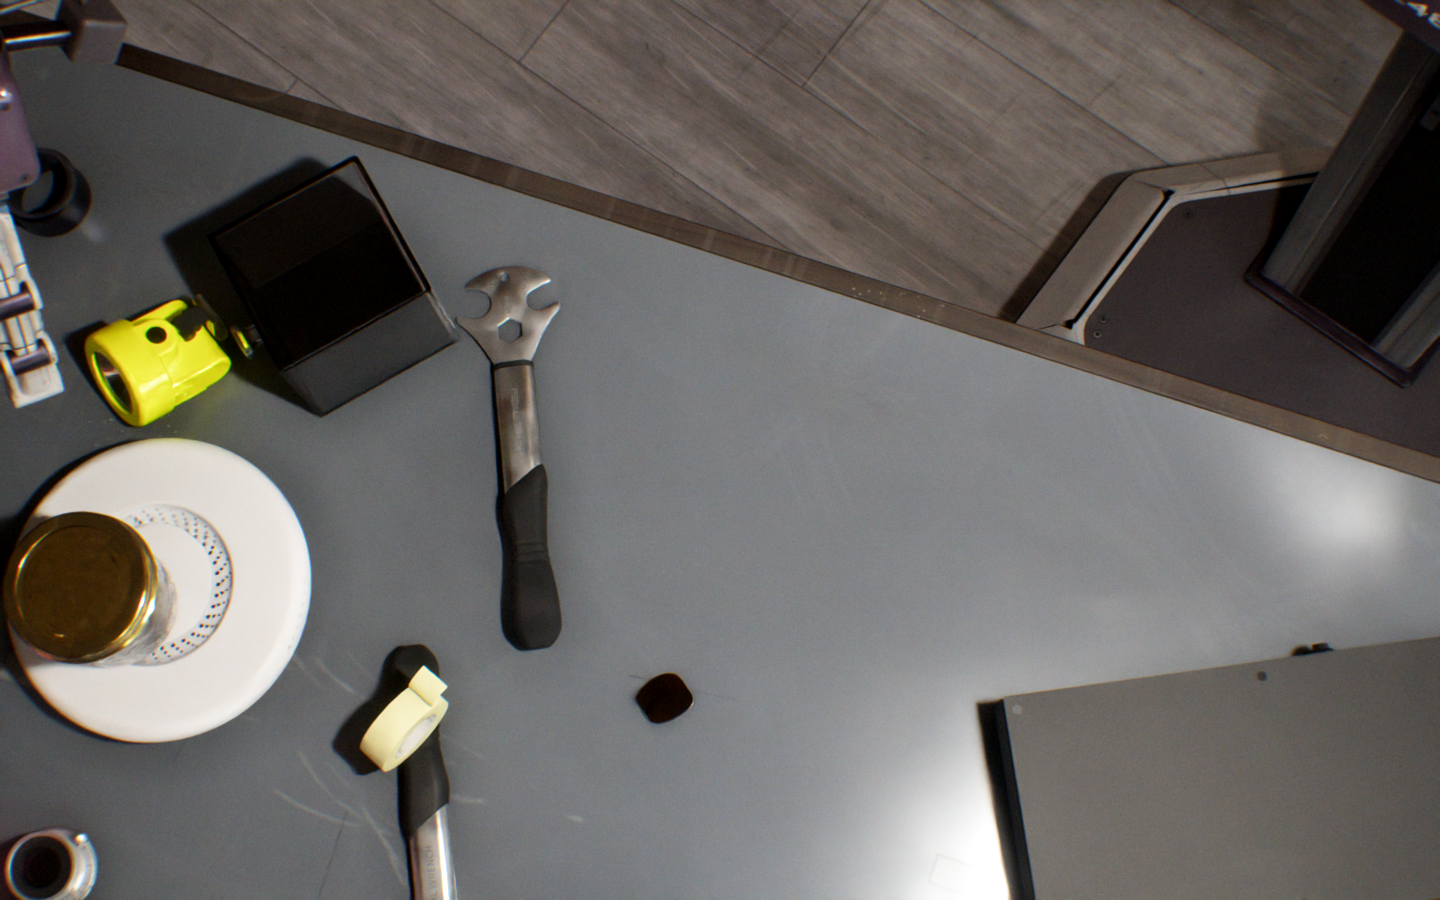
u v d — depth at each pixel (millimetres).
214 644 1300
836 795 1299
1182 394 1345
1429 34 1083
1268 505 1326
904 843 1290
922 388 1356
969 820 1291
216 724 1299
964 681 1311
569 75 2351
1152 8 2331
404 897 1299
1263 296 1979
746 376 1364
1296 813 1207
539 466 1337
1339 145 1667
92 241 1411
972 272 2272
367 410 1373
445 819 1294
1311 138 2286
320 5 2387
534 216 1398
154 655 1308
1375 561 1314
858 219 2293
